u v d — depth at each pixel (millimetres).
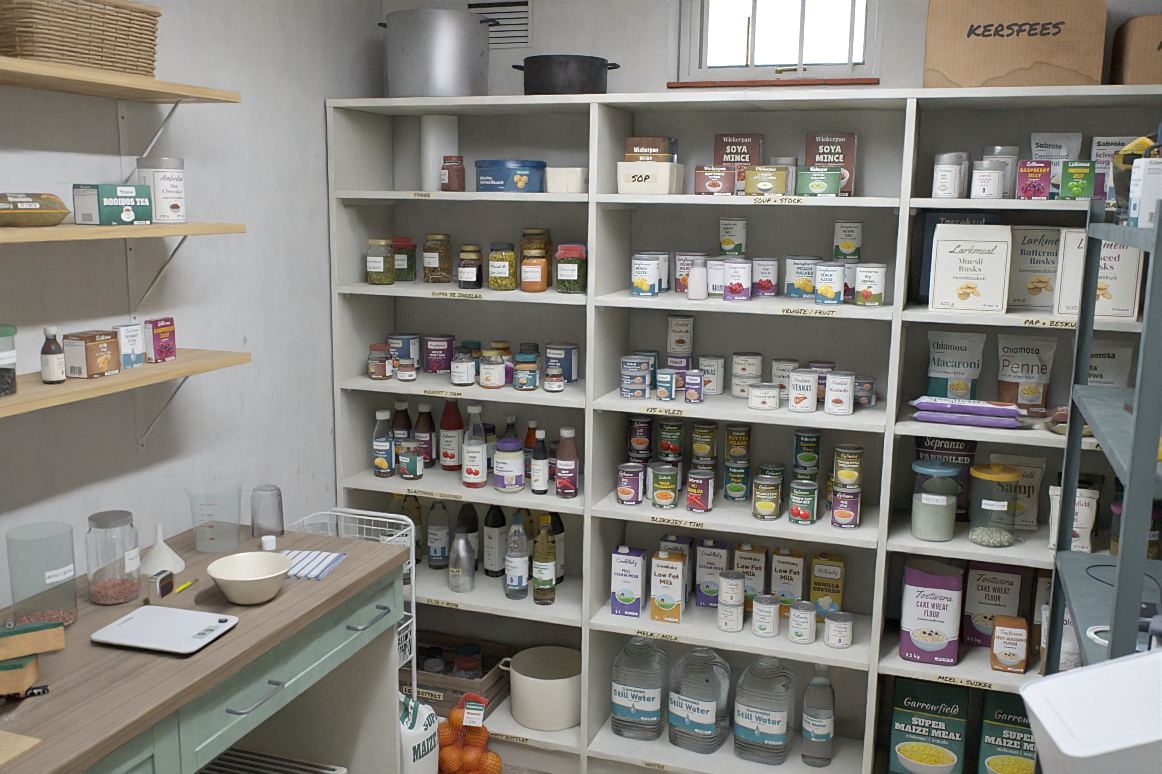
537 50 3241
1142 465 1621
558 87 2926
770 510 2937
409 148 3434
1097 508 2826
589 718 3172
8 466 2153
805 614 2940
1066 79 2504
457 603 3231
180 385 2434
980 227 2624
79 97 2257
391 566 2481
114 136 2357
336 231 3166
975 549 2727
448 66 3021
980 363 2868
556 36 3214
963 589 3086
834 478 2878
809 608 2965
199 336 2673
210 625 2031
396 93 3075
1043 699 1335
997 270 2623
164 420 2575
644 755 3135
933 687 2918
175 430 2614
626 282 3207
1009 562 2681
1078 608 2177
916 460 2976
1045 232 2740
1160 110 2726
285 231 2983
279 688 2048
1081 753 1206
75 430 2313
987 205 2563
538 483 3155
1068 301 2592
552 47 3224
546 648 3475
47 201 2009
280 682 2071
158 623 2037
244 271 2824
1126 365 2749
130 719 1703
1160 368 1591
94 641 1995
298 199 3031
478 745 3151
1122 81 2523
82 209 2126
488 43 3136
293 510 3120
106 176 2344
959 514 2948
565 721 3271
